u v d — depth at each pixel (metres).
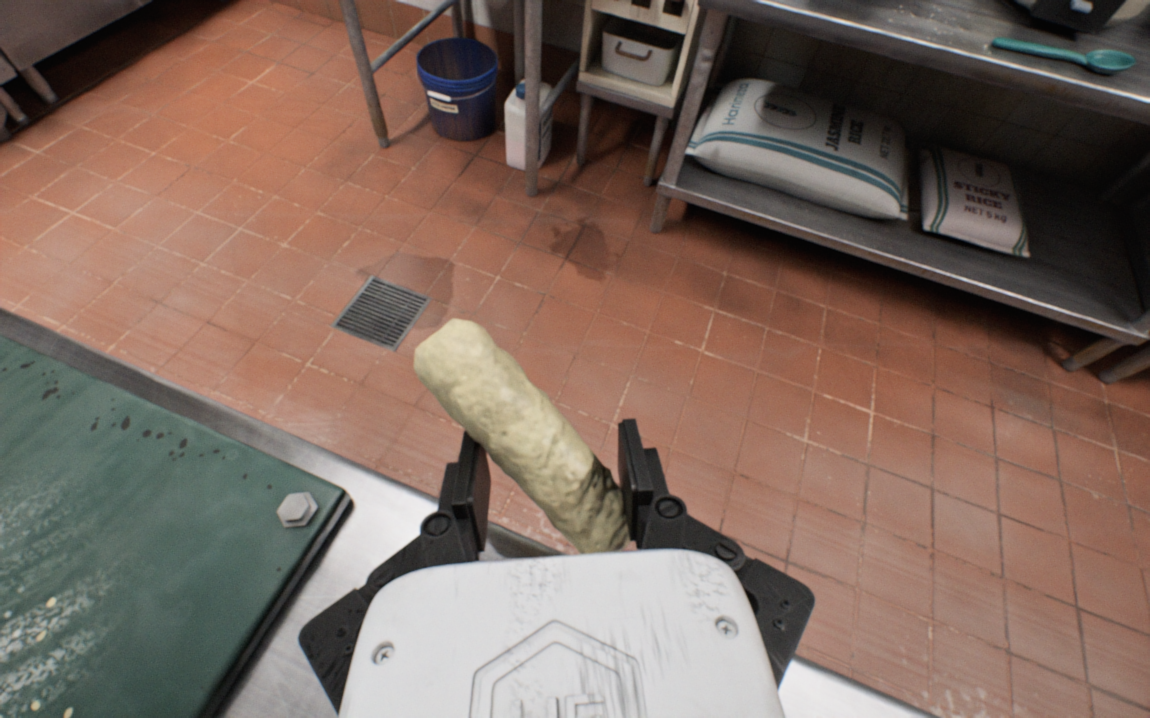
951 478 1.269
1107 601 1.138
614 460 1.233
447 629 0.124
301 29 2.138
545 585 0.132
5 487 0.237
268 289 1.430
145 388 0.284
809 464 1.262
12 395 0.261
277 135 1.773
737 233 1.677
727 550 0.159
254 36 2.085
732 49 1.703
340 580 0.239
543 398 0.193
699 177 1.498
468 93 1.666
